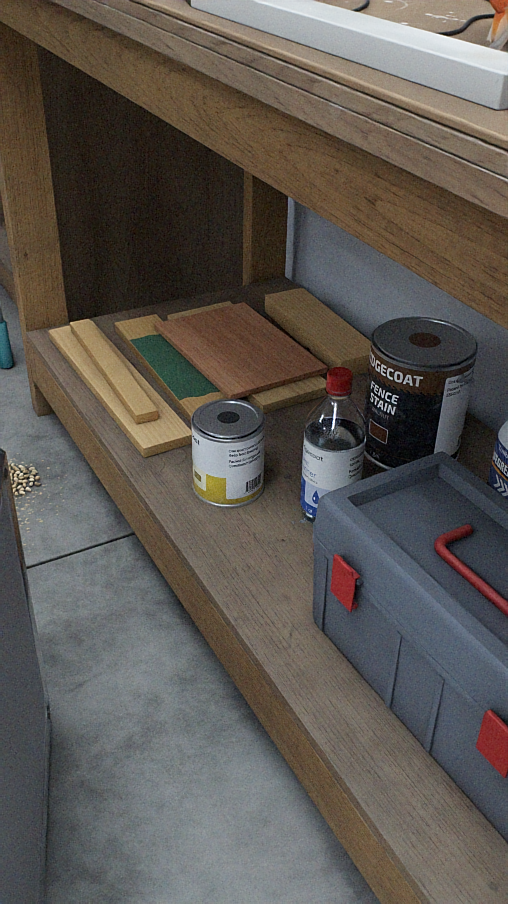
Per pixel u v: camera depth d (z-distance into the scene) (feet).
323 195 2.202
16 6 4.028
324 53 1.886
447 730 2.981
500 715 2.678
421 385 4.221
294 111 1.914
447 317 5.153
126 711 4.094
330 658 3.520
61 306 5.737
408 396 4.273
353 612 3.316
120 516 5.240
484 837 2.906
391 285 5.555
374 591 3.116
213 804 3.714
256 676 3.574
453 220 1.802
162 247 6.607
